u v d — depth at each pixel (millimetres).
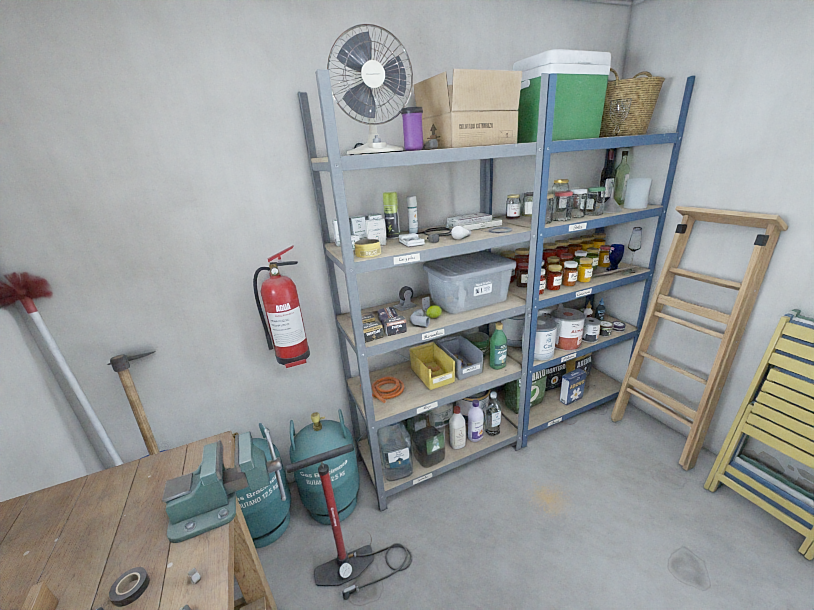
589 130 1652
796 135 1446
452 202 1846
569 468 1983
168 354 1535
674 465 1956
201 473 821
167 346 1523
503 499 1836
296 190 1524
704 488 1818
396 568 1557
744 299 1612
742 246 1686
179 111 1280
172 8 1184
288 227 1561
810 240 1475
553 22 1742
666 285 1946
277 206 1515
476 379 1854
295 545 1688
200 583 731
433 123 1453
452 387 1806
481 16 1595
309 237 1612
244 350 1663
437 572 1539
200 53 1250
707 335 1907
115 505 916
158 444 1646
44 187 1203
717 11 1583
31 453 1183
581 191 1742
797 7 1369
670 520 1679
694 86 1719
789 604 1354
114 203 1292
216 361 1628
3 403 1118
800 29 1374
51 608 693
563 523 1700
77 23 1109
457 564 1563
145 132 1261
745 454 1865
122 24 1149
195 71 1261
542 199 1574
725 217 1644
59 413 1371
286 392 1823
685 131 1794
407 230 1796
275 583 1541
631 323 2297
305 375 1834
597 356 2603
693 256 1885
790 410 1496
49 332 1268
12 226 1203
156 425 1614
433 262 1825
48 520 889
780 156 1502
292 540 1711
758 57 1497
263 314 1643
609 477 1914
